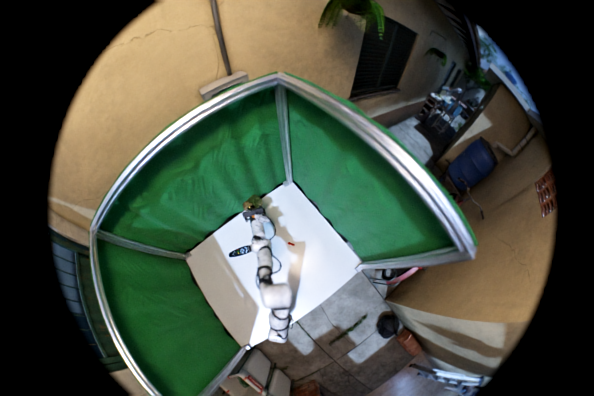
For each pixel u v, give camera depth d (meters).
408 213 0.477
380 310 1.545
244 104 0.554
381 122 2.280
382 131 0.355
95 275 0.164
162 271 0.722
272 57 0.634
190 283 0.965
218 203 0.995
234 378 0.841
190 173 0.644
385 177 0.474
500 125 0.679
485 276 0.514
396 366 1.161
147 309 0.402
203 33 0.282
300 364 1.284
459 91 1.573
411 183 0.337
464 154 1.422
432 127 2.924
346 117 0.384
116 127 0.308
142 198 0.485
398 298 1.390
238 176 0.914
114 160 0.407
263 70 0.691
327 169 0.800
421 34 0.626
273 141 0.879
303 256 1.130
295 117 0.693
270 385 0.848
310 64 0.805
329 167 0.773
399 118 2.601
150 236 0.672
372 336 1.414
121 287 0.317
